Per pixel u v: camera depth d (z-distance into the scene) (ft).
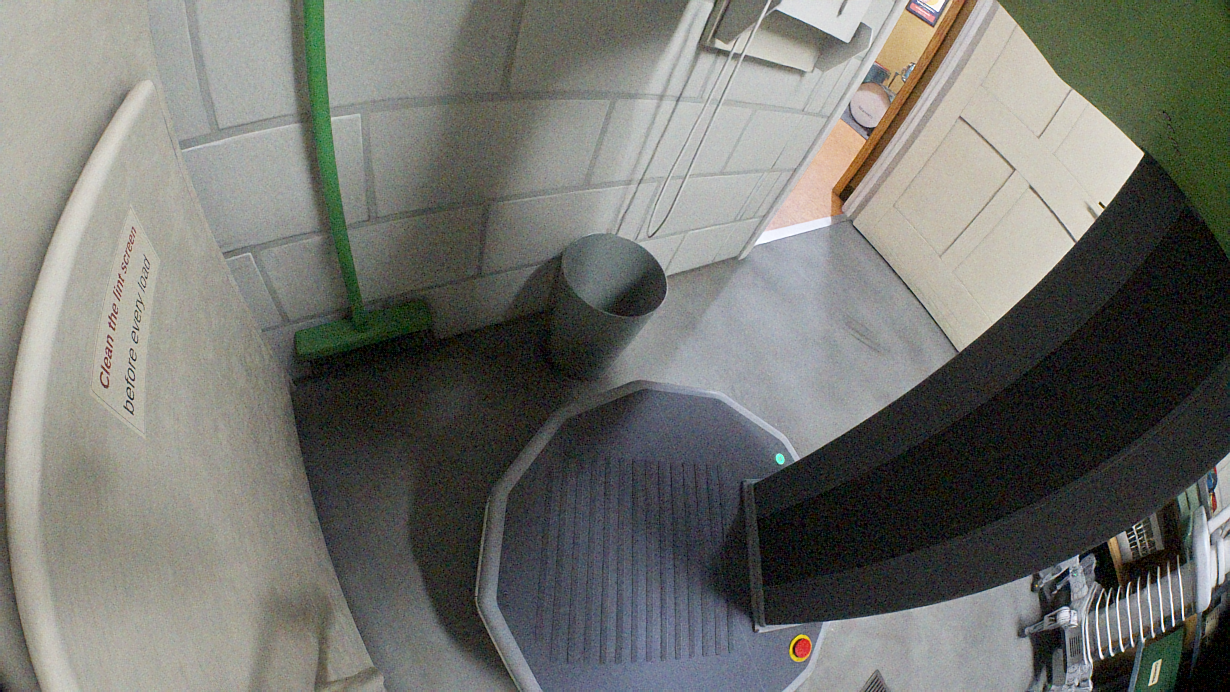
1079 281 0.656
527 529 1.725
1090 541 0.421
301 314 2.188
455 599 2.055
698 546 1.852
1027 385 0.790
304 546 1.222
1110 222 0.548
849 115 12.211
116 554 0.278
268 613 0.690
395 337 2.583
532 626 1.447
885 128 5.912
